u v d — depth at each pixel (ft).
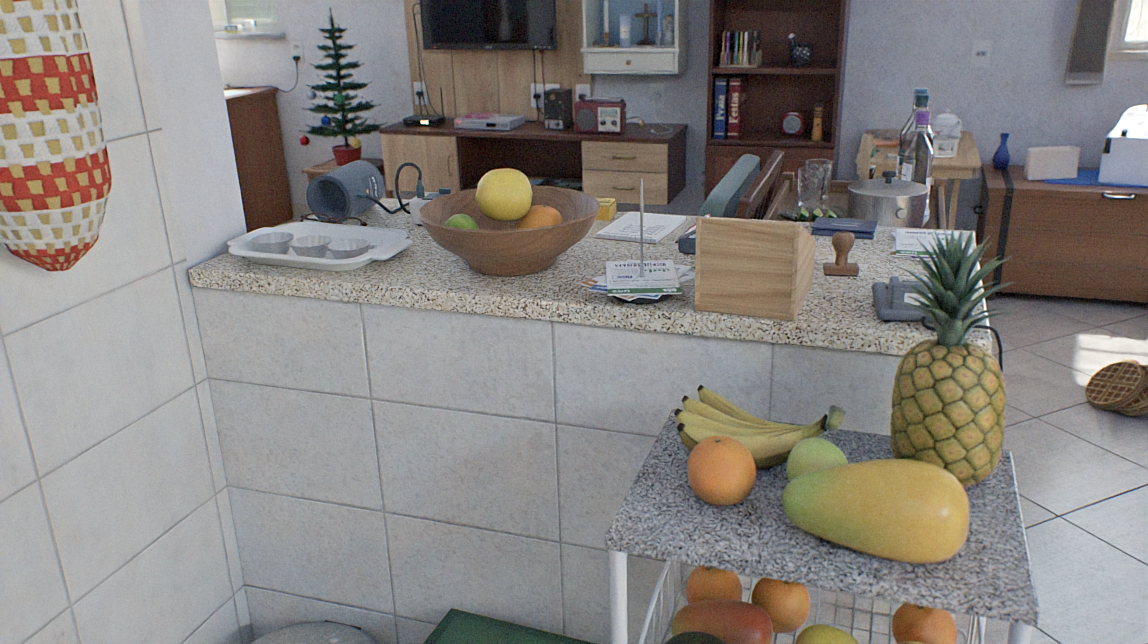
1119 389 9.998
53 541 4.259
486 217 4.989
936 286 3.292
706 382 4.158
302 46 17.406
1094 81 13.187
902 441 3.459
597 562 4.690
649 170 14.734
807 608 3.986
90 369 4.357
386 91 17.185
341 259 4.640
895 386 3.478
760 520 3.328
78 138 3.587
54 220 3.611
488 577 4.952
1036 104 13.891
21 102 3.412
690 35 15.115
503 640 4.737
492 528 4.831
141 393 4.664
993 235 13.028
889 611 4.140
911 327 3.817
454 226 4.542
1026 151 14.145
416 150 15.926
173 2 4.645
